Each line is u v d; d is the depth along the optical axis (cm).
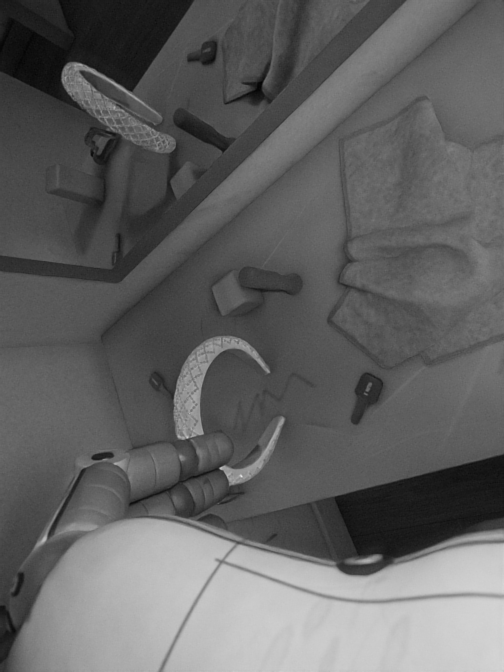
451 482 80.5
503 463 74.9
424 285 28.9
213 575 5.1
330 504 94.0
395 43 31.2
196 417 30.6
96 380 63.2
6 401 51.6
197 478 15.2
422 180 30.9
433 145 30.2
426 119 30.6
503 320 29.1
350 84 33.5
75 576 5.8
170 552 5.6
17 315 47.7
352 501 93.9
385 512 89.0
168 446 13.3
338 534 90.8
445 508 81.3
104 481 9.8
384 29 29.5
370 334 35.3
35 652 5.4
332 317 37.6
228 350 37.8
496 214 29.3
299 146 38.6
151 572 5.4
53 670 5.1
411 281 29.8
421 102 31.0
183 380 31.4
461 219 27.7
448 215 29.9
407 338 32.6
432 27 31.2
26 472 49.5
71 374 60.4
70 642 5.2
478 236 29.8
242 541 5.9
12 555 44.5
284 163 40.2
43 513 48.8
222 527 15.2
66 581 5.8
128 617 5.0
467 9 30.9
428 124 30.5
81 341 63.2
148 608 5.0
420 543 84.4
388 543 88.7
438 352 31.9
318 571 5.1
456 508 80.0
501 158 29.0
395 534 87.7
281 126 35.0
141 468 12.1
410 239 29.3
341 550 88.9
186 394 30.9
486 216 29.6
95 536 6.4
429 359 32.3
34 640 5.5
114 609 5.1
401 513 86.8
